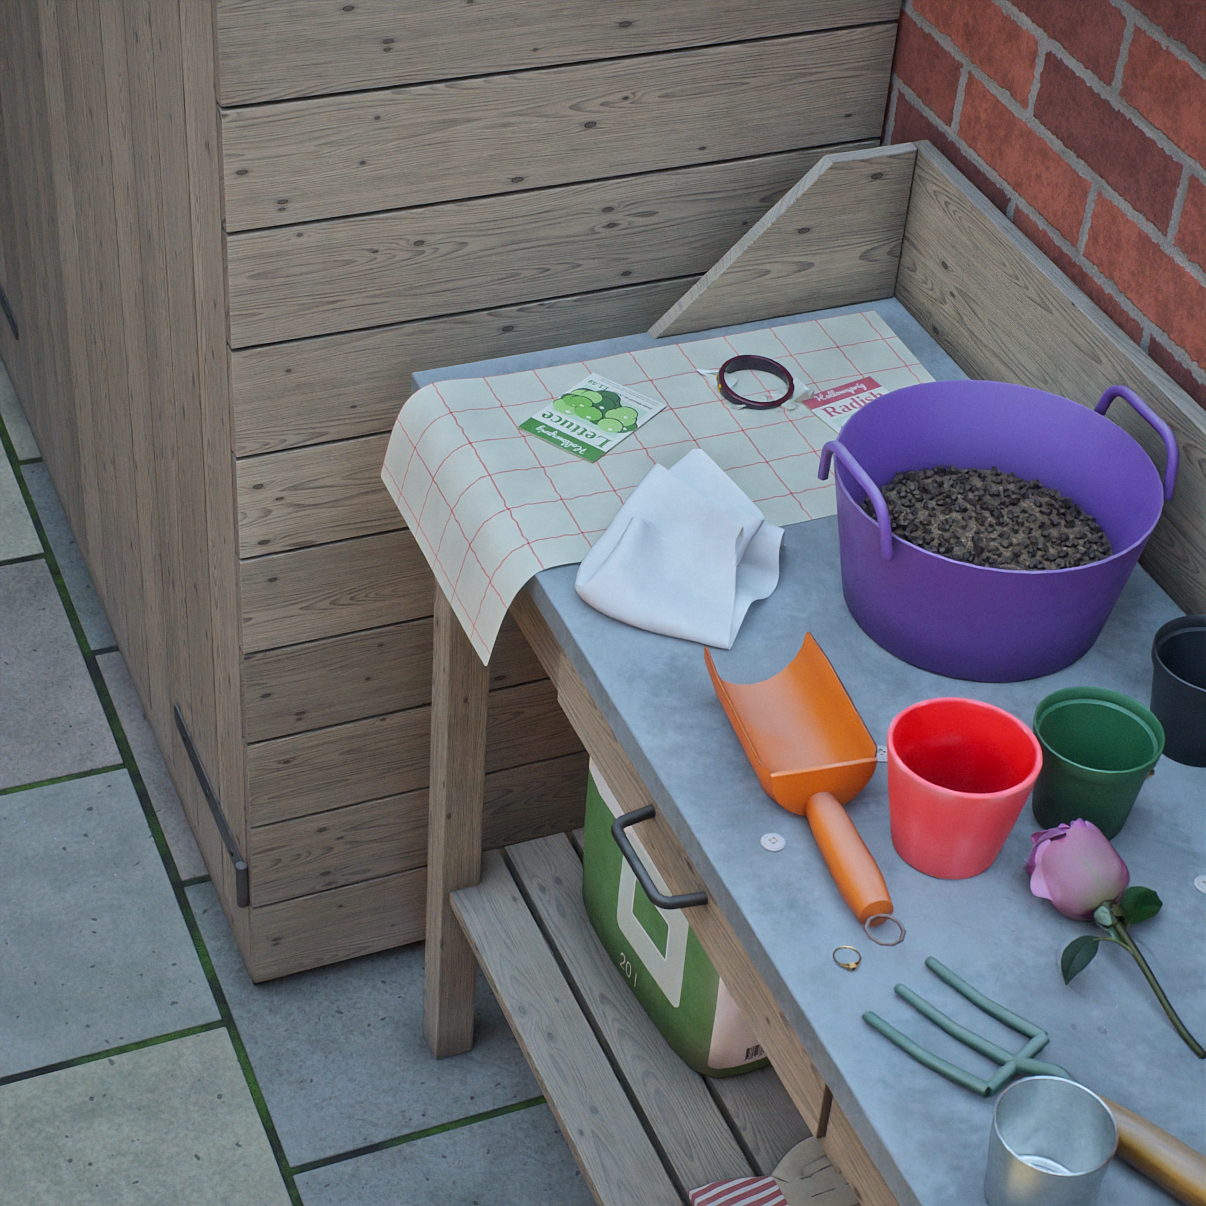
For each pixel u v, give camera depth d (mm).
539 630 2104
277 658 2499
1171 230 1986
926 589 1873
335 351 2295
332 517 2415
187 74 2188
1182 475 1982
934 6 2264
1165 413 1987
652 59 2236
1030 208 2177
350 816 2680
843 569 1975
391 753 2646
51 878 2920
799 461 2151
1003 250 2172
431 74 2156
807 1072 1723
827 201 2272
